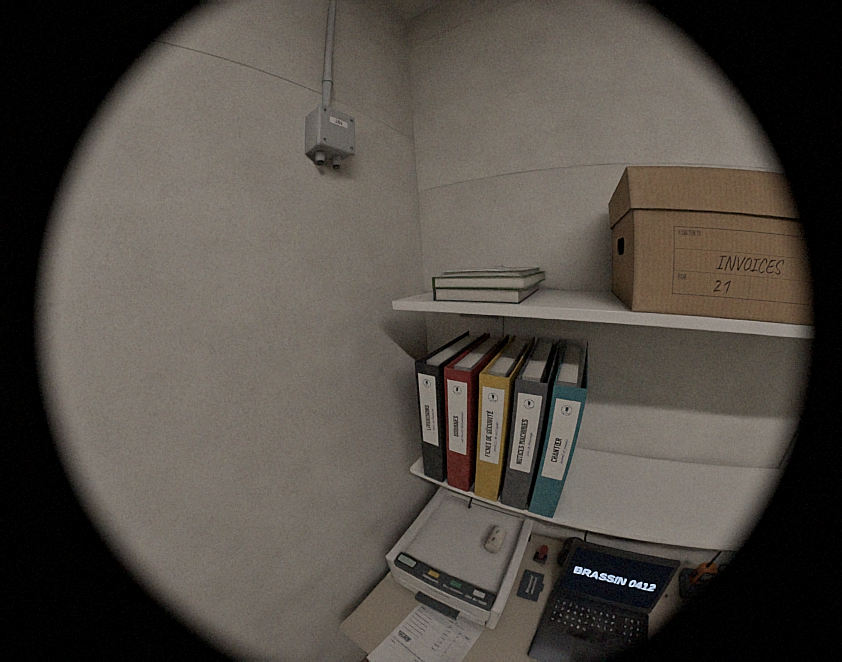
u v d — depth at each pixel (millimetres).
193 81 207
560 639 340
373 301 615
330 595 481
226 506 309
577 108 430
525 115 503
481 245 662
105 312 182
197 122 237
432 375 491
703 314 224
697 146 305
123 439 192
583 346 565
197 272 288
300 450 452
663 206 227
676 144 332
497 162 579
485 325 706
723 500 275
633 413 511
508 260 630
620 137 400
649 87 319
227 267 327
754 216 156
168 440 248
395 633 425
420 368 505
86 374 160
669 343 440
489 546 571
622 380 520
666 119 325
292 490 429
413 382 781
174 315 264
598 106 402
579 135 451
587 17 320
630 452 524
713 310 215
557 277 570
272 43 283
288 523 411
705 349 388
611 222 418
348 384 562
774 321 160
